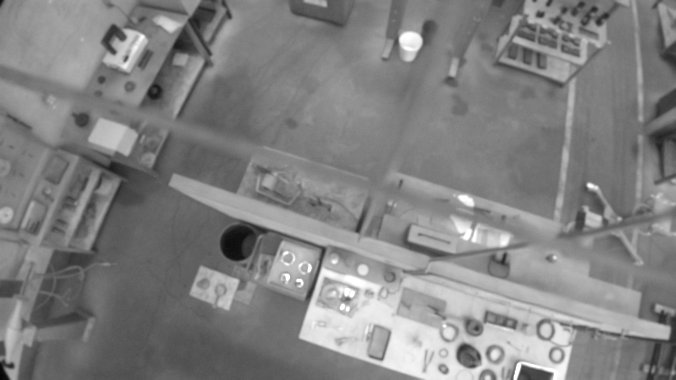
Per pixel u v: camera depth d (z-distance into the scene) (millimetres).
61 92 454
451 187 3781
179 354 3318
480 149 3902
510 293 1811
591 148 3901
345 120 4013
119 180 3666
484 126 3981
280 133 3974
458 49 4012
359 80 4159
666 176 3617
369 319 2612
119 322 3398
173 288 3501
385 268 2329
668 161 3663
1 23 2051
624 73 4201
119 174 3853
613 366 3219
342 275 2704
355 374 3269
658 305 3303
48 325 2822
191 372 3271
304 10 4279
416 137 3948
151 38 3330
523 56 4114
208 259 3584
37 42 2507
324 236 1905
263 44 4316
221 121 4023
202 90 4142
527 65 4077
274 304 3457
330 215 2715
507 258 1993
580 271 2649
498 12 4451
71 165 2979
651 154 3878
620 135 3948
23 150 2659
